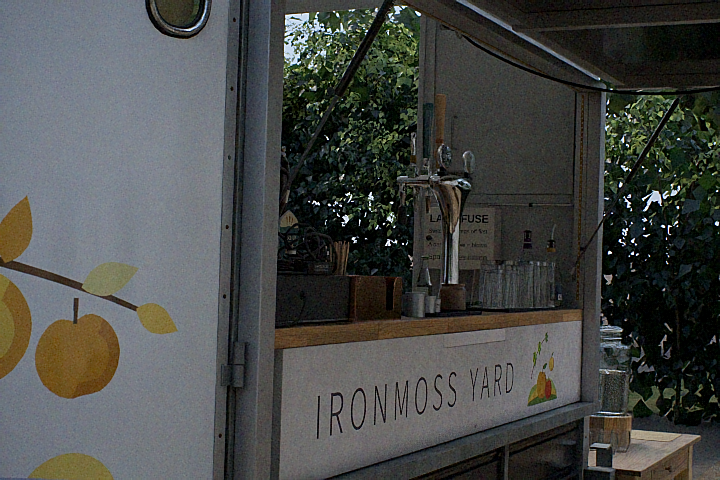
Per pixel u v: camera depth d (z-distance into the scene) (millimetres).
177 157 2032
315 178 13675
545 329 3793
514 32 3492
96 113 1913
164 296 2012
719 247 11399
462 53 4513
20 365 1836
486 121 4460
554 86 4345
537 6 3055
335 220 12074
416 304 3046
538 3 3020
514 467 3599
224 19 2127
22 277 1839
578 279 4181
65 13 1879
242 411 2165
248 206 2174
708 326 11645
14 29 1833
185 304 2051
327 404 2488
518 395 3571
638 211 11867
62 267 1876
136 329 1967
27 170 1843
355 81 12904
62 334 1876
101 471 1921
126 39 1950
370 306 2739
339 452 2541
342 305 2647
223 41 2126
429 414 2970
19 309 1836
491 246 4355
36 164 1851
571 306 4192
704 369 11321
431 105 3589
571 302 4284
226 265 2140
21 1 1839
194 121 2063
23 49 1840
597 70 3811
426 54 4576
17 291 1834
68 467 1882
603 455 4283
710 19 2922
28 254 1844
